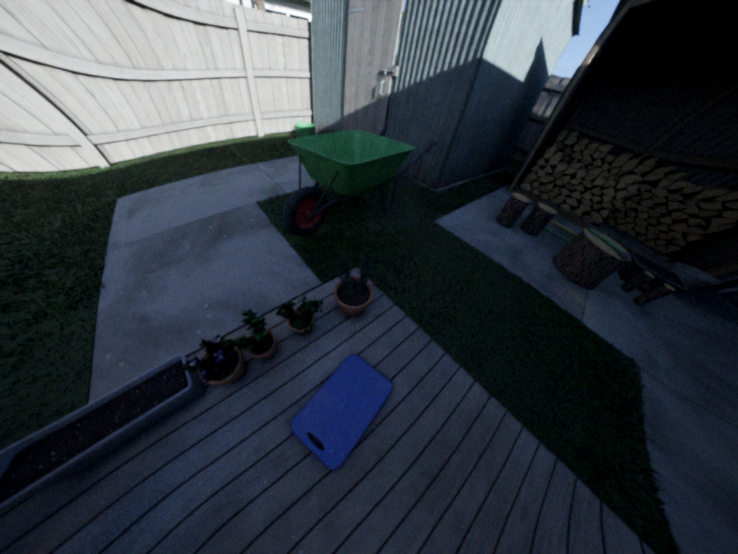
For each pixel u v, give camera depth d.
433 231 1.725
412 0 1.462
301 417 0.717
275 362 0.868
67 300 0.889
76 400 0.630
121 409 0.554
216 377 0.645
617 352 1.062
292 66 2.824
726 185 1.761
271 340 0.849
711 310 1.492
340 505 0.568
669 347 1.139
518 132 2.946
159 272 1.109
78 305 0.883
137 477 0.529
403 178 2.453
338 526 0.529
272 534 0.496
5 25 1.456
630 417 0.813
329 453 0.650
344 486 0.606
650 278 1.335
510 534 0.538
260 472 0.600
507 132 2.654
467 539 0.527
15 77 1.515
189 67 2.079
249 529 0.496
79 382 0.668
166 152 2.466
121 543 0.455
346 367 0.867
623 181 1.790
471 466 0.672
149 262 1.150
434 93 1.811
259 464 0.615
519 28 1.387
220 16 1.916
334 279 1.237
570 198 2.264
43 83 1.600
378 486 0.615
